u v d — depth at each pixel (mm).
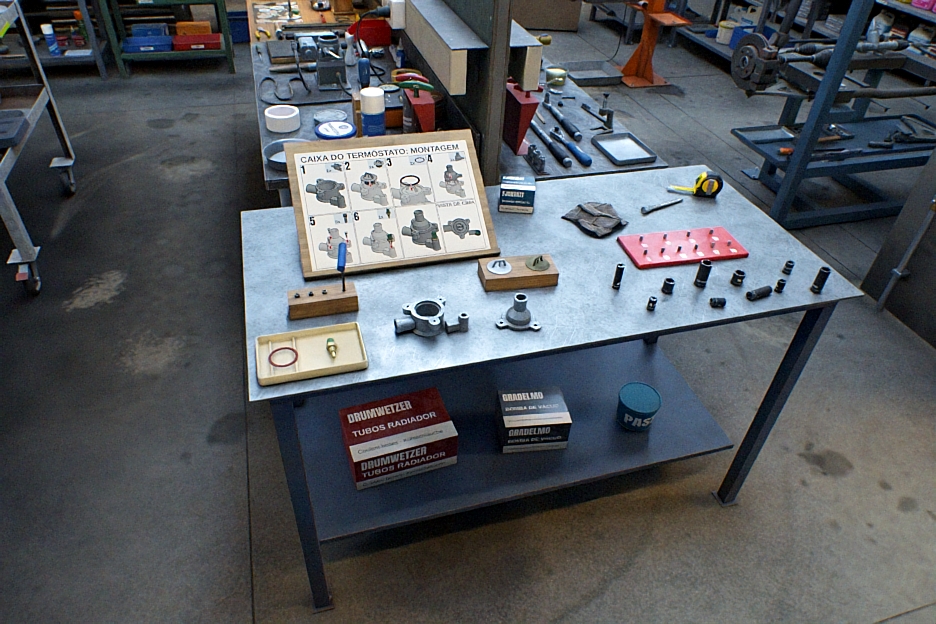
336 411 2026
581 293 1436
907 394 2466
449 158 1578
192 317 2615
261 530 1889
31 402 2225
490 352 1271
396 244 1486
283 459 1307
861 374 2542
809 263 1577
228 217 3222
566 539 1915
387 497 1790
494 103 1709
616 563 1862
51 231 3050
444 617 1717
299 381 1185
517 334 1317
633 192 1819
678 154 4058
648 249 1569
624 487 2070
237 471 2046
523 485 1843
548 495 2033
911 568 1892
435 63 1773
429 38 1796
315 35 2202
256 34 2733
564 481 1860
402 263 1464
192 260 2922
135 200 3307
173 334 2531
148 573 1770
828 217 3410
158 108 4229
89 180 3446
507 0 1551
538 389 1976
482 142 1797
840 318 2819
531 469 1888
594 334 1329
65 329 2523
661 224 1689
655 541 1924
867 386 2490
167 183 3460
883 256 2859
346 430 1802
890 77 5490
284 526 1903
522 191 1659
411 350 1264
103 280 2776
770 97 4951
